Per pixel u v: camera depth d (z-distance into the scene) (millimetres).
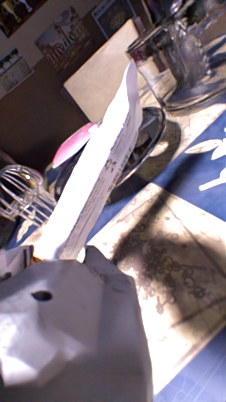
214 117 247
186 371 107
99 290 52
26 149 894
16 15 680
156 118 249
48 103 835
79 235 116
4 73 744
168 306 135
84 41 773
